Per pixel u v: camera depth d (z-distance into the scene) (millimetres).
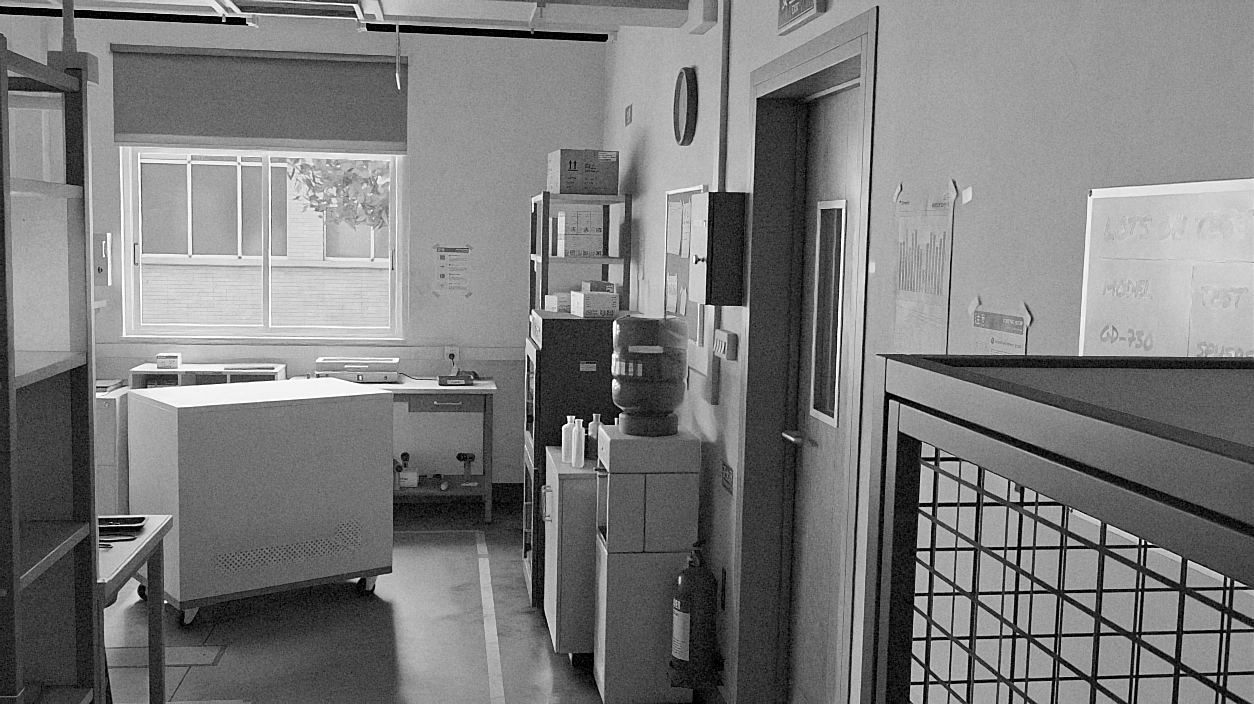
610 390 5228
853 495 2806
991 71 2125
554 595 4736
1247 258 1418
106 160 7047
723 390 4159
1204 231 1499
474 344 7450
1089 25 1801
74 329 2820
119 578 3123
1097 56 1778
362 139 7220
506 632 5104
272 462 5181
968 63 2219
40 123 6866
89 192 2919
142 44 7013
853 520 2804
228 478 5065
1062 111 1878
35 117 6859
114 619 5154
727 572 4076
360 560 5488
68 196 2691
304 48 7140
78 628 2888
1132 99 1686
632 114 6276
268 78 7115
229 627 5087
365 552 5500
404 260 7341
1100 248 1738
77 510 2861
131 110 7023
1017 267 2022
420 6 4640
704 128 4506
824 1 3056
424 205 7326
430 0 4514
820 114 3624
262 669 4613
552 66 7350
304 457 5271
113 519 3593
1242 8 1454
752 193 3762
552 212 7437
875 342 2688
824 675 3539
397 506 7383
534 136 7377
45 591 2897
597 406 5227
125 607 5319
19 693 2391
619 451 4211
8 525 2346
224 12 4741
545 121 7377
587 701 4370
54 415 2860
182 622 5047
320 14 4737
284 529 5242
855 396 2798
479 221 7381
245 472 5109
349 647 4877
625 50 6545
